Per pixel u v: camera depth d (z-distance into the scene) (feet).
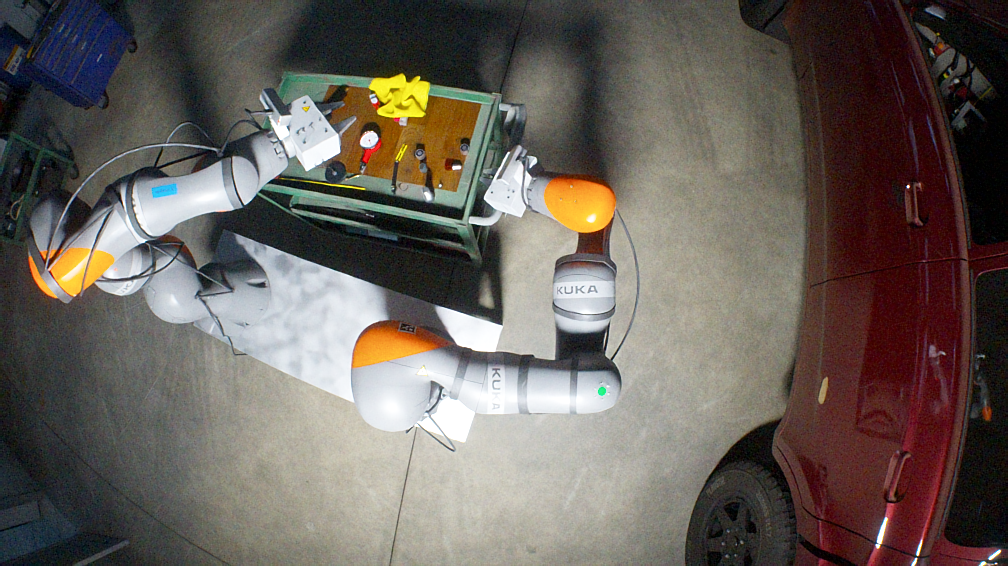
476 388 2.488
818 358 3.736
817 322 3.920
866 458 2.525
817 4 4.191
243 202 2.060
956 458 1.602
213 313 3.176
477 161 3.615
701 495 5.243
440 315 3.905
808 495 3.046
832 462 2.964
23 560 2.284
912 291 2.463
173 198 1.757
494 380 2.508
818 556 2.522
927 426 1.959
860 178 3.382
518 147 2.744
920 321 2.309
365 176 3.589
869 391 2.762
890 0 2.636
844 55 3.648
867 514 2.227
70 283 1.374
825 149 4.116
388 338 2.507
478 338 3.874
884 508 2.050
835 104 3.909
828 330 3.616
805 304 4.322
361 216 4.593
